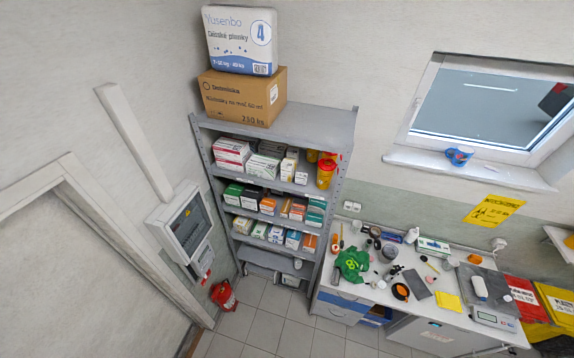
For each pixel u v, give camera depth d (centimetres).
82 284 90.0
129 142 79.5
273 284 235.1
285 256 209.7
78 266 86.9
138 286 120.4
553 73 100.2
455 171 128.4
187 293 145.0
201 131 123.3
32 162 57.0
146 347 138.4
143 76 81.9
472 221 153.2
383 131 127.3
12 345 71.9
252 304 220.1
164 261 117.0
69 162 64.0
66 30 57.8
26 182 55.9
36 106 55.5
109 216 79.8
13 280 68.6
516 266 171.1
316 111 117.9
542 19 81.0
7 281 67.3
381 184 153.9
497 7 82.1
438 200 149.4
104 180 76.3
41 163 58.8
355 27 98.2
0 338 68.6
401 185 149.6
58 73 58.2
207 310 185.0
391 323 194.0
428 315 139.2
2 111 50.1
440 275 158.6
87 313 94.9
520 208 136.1
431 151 142.6
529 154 126.8
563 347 169.2
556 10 78.6
